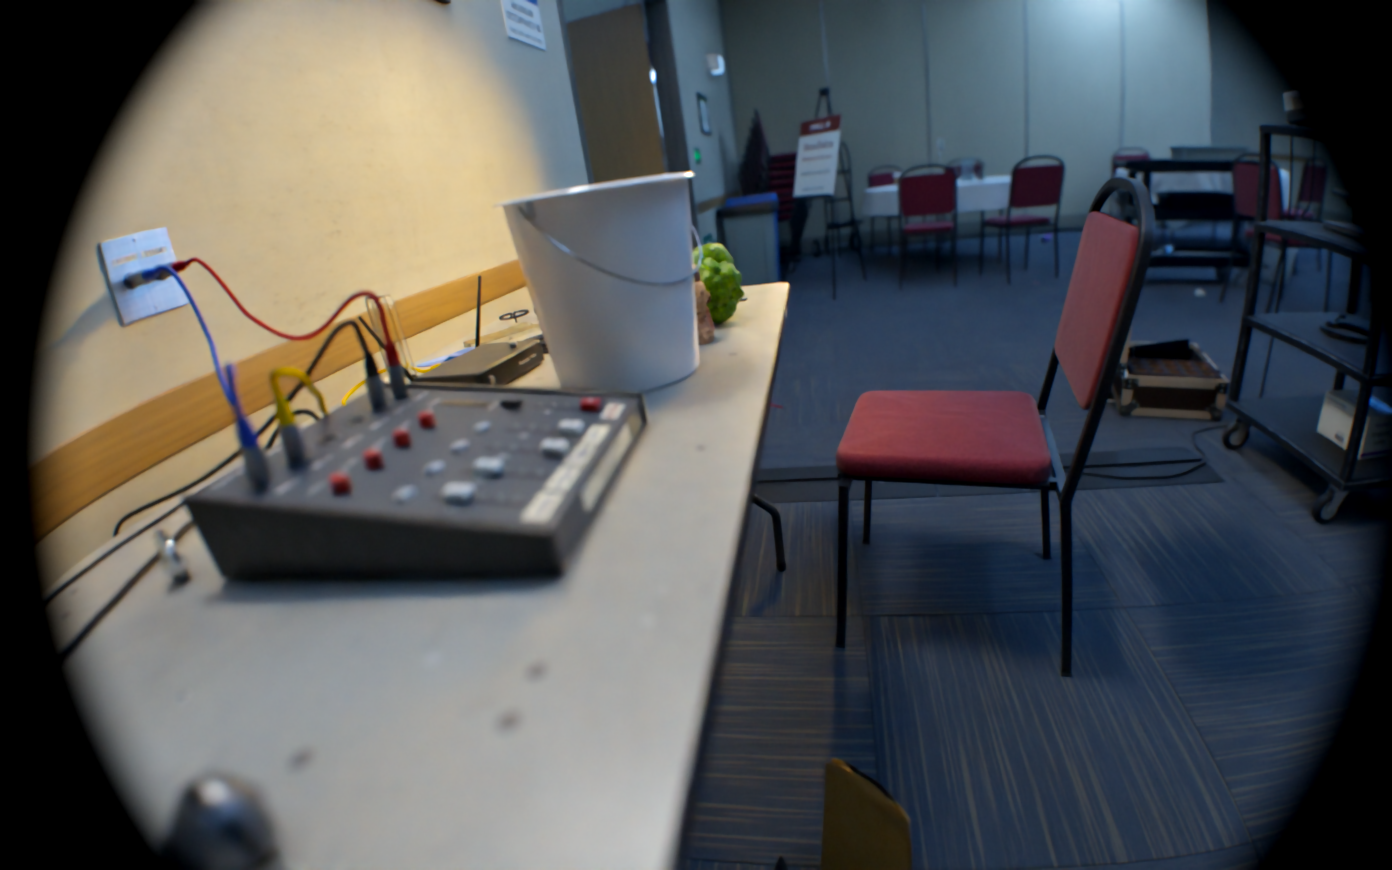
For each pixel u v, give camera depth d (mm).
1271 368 2423
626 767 282
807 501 1944
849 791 785
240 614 439
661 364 808
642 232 725
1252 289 1666
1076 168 6488
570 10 6901
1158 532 1532
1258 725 957
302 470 509
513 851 247
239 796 232
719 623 370
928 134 6611
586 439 572
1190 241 5557
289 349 956
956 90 6360
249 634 414
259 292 902
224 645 404
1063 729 1054
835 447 2287
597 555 457
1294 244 2889
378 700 341
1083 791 935
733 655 1363
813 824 971
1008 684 1174
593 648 363
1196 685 1075
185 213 764
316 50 997
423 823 263
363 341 612
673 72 4016
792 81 6591
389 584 456
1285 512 1502
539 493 477
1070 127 6313
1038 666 1202
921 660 1271
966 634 1320
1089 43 5897
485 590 434
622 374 795
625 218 709
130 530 621
